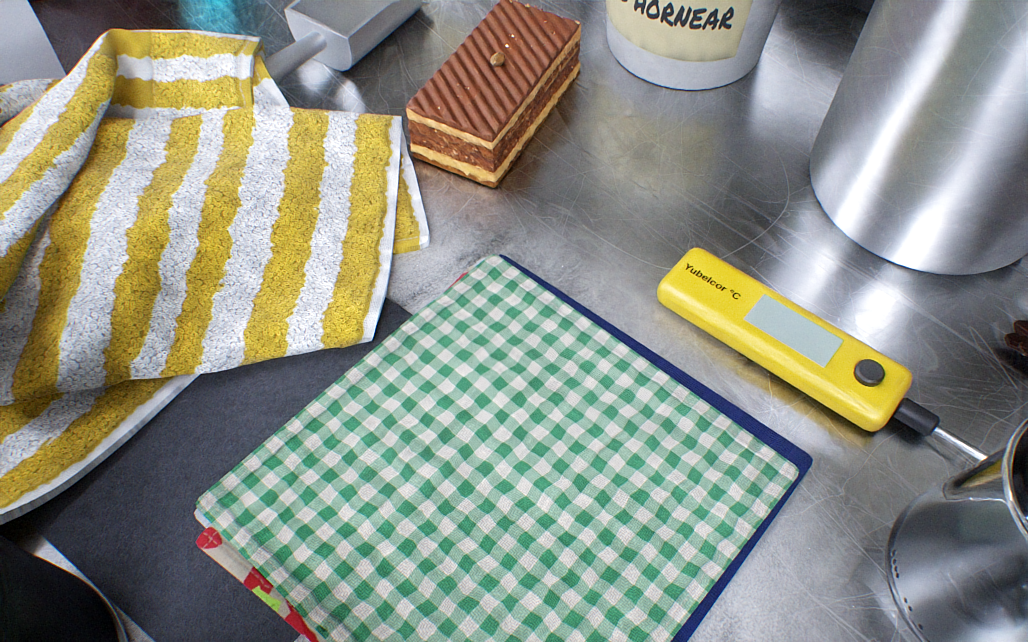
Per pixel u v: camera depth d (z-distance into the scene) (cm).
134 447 34.4
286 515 32.4
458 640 30.3
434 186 42.9
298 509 32.6
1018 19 28.9
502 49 43.4
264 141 41.1
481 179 42.6
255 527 32.1
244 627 30.6
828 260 40.7
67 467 33.2
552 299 38.6
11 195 35.1
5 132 38.7
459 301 38.3
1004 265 39.5
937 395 36.7
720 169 43.8
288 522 32.3
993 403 36.6
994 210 35.6
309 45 45.2
